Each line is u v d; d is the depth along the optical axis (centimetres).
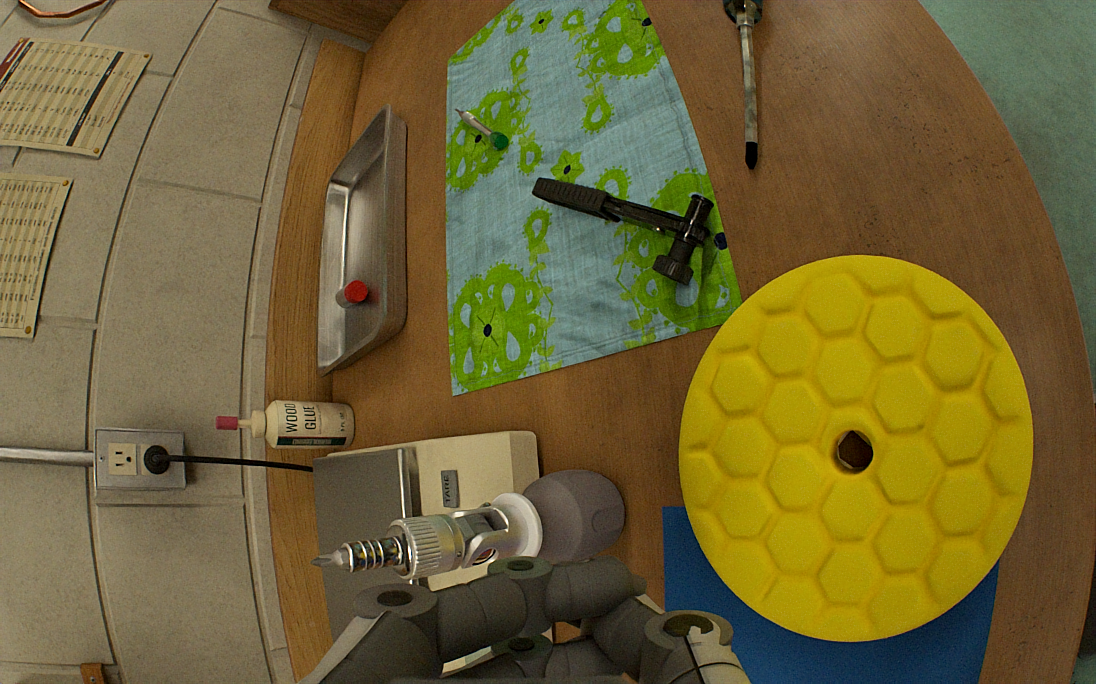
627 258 24.6
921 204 13.3
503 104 33.9
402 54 52.5
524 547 19.3
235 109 50.5
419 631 7.5
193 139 45.9
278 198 55.4
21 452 26.2
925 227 13.2
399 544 15.8
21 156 26.3
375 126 47.6
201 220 47.0
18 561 24.2
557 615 10.0
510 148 32.7
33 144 27.1
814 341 14.7
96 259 36.2
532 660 9.8
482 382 33.2
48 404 30.7
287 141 56.8
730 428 17.0
